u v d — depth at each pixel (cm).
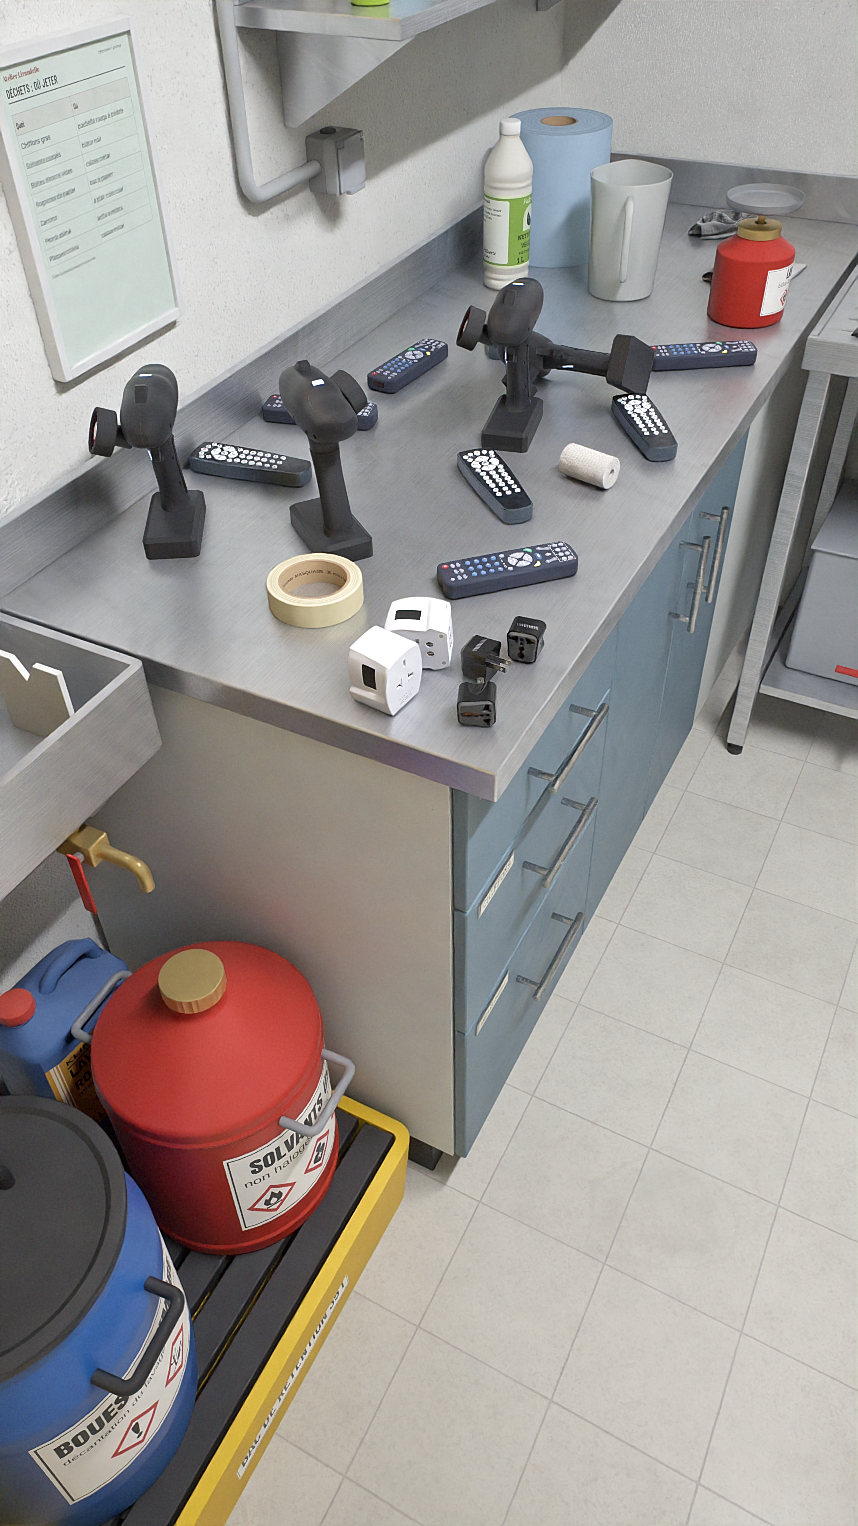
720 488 180.1
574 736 144.1
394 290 189.5
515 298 142.6
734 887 213.4
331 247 174.8
